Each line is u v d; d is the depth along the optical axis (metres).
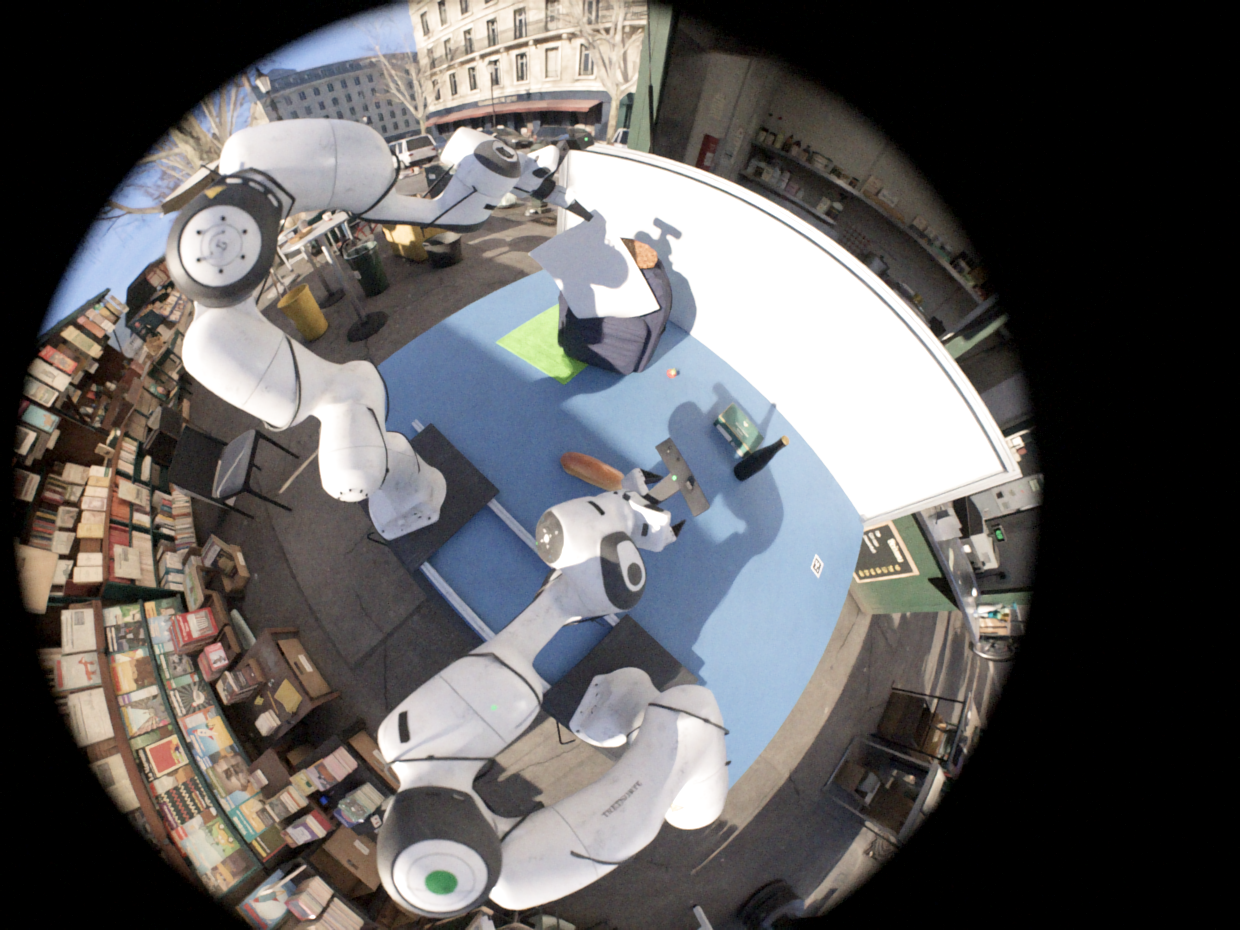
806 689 1.063
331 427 0.348
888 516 0.531
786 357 0.658
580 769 1.069
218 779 0.494
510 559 0.697
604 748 0.510
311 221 2.515
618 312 0.616
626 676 0.539
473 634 0.644
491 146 0.203
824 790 0.678
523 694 0.239
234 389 0.192
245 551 1.475
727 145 0.649
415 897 0.058
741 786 0.886
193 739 0.544
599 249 0.495
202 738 0.594
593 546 0.371
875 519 0.595
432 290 2.225
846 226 0.728
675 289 0.828
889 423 0.421
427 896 0.060
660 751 0.218
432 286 2.253
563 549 0.361
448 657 1.302
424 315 2.088
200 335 0.130
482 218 0.333
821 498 0.713
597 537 0.378
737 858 0.619
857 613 1.172
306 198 0.129
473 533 0.718
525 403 0.832
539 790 1.026
